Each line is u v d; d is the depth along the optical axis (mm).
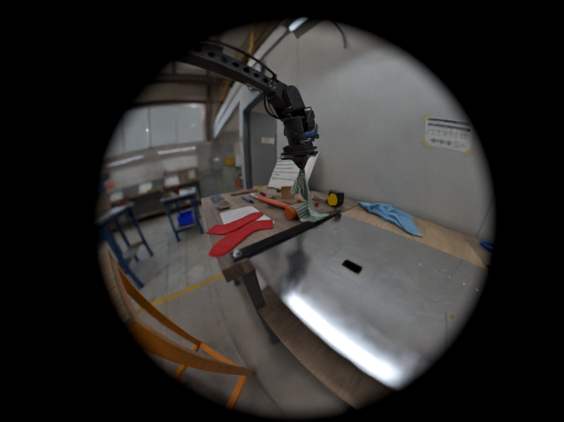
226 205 536
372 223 392
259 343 614
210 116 2966
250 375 379
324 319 128
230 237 301
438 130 264
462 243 225
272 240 290
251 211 487
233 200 662
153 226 2116
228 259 231
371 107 439
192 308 754
